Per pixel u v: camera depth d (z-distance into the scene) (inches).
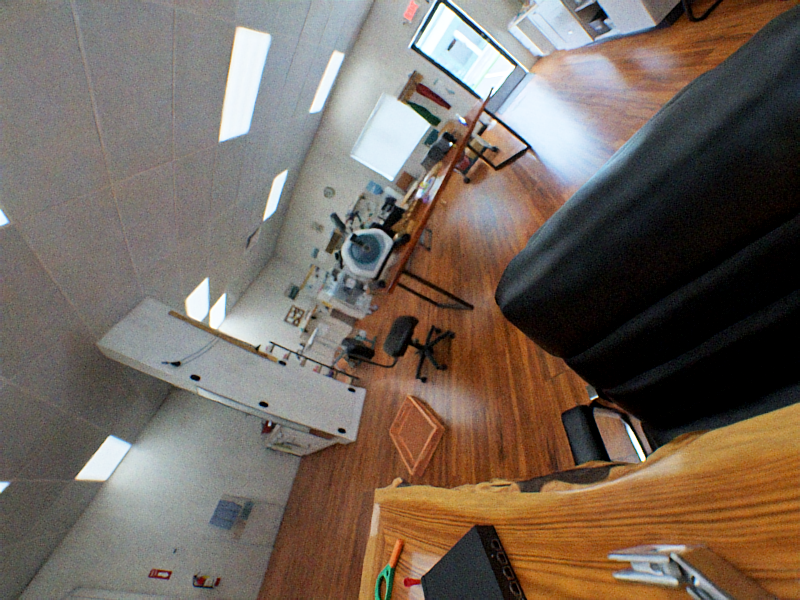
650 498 9.04
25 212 41.41
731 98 6.91
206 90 72.54
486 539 13.08
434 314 109.41
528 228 79.42
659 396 14.00
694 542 7.27
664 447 9.66
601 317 11.97
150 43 48.08
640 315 12.40
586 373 15.00
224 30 64.49
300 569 94.69
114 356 82.69
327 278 219.38
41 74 33.83
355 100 185.48
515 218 89.08
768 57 6.17
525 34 134.04
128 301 86.14
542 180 84.30
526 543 12.15
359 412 125.58
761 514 6.34
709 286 10.32
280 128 140.37
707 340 12.11
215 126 87.04
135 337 85.80
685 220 8.62
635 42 69.22
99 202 57.13
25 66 31.47
